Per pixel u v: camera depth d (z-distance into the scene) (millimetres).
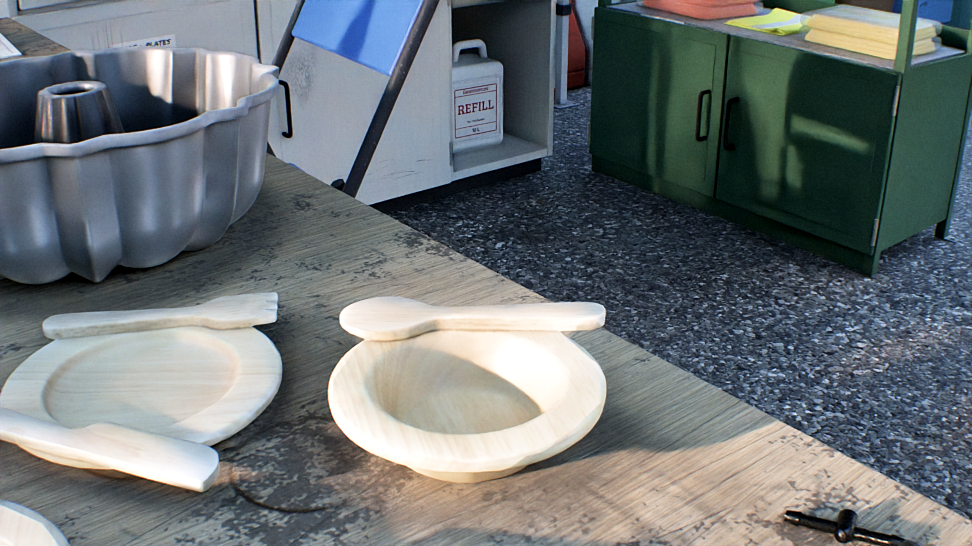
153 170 504
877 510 366
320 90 2374
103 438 378
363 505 372
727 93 2515
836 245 2406
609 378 458
